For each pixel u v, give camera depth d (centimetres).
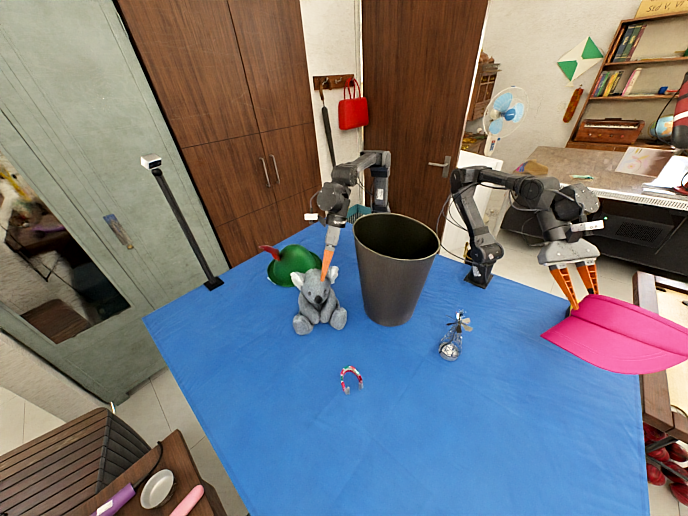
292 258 92.0
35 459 93.9
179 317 85.6
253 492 47.0
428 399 58.4
